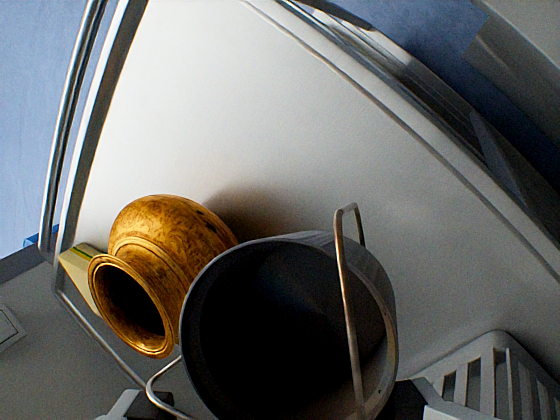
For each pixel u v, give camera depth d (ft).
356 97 0.775
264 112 0.893
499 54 1.217
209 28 0.874
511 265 0.735
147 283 0.765
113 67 1.067
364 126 0.791
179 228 0.845
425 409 0.274
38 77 6.210
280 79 0.841
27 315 1.904
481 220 0.737
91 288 0.908
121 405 0.292
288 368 0.459
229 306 0.424
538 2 0.596
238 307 0.451
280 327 0.476
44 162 7.095
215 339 0.384
